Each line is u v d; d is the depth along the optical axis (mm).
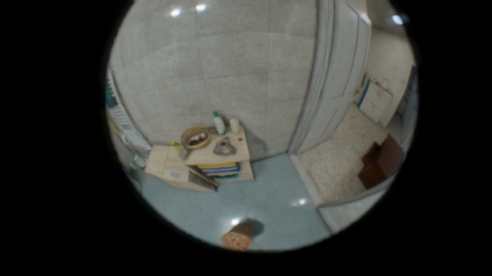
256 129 860
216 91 581
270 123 873
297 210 555
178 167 474
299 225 358
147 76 351
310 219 398
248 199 722
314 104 808
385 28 731
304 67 683
